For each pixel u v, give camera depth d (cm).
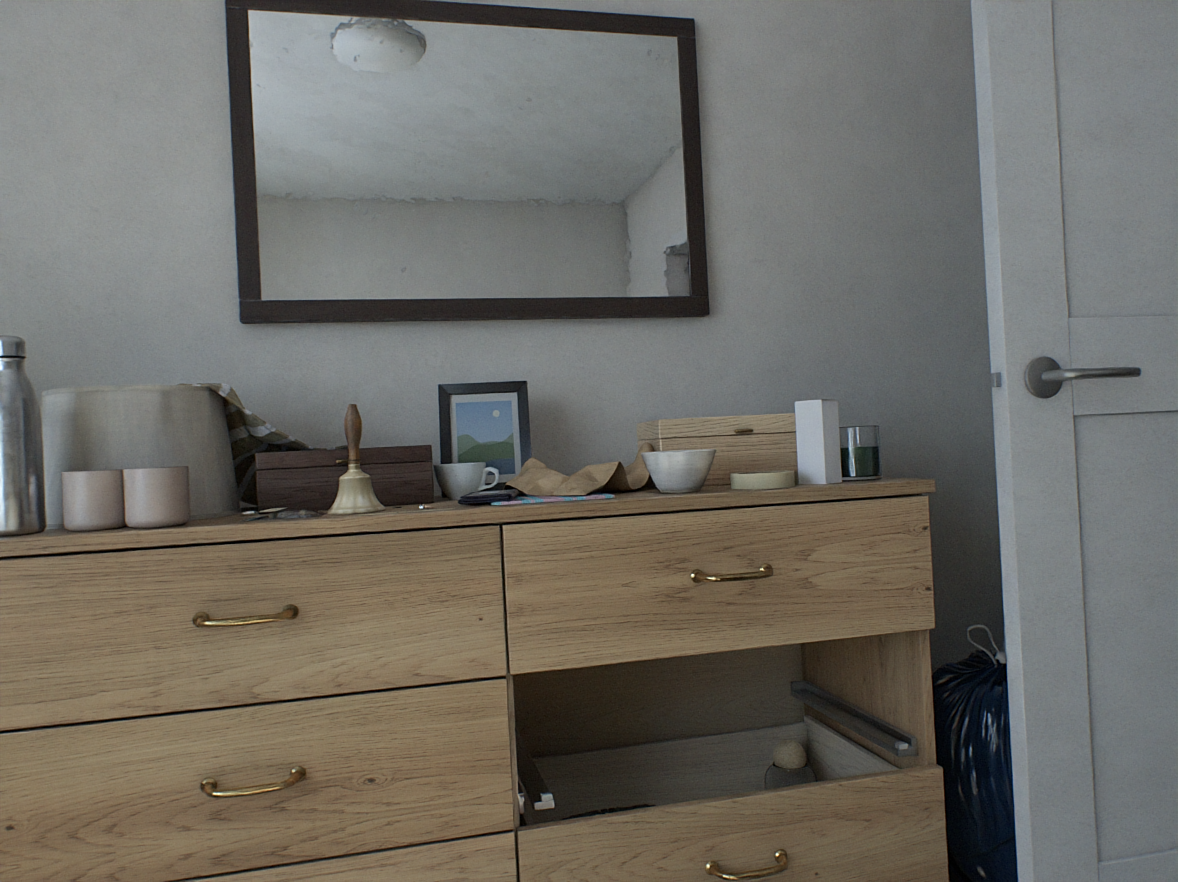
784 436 156.3
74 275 159.1
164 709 115.3
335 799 120.0
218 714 116.8
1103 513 137.6
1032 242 135.0
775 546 135.8
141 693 114.7
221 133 165.3
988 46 134.0
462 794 124.0
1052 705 134.2
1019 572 133.4
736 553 134.3
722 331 187.9
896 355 197.4
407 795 122.2
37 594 112.1
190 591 116.3
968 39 203.4
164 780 115.1
